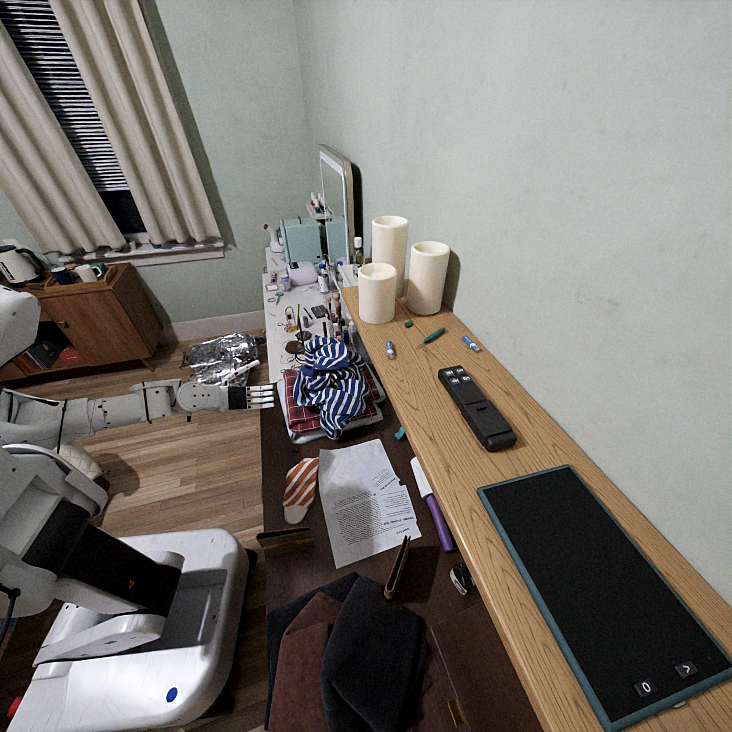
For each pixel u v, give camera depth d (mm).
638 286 307
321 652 522
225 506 1655
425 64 591
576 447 409
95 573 693
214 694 947
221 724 1080
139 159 1895
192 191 2040
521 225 437
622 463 359
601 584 286
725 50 222
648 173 281
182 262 2386
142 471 1810
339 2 990
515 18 383
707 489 284
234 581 1093
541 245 411
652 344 305
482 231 522
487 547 319
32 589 543
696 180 251
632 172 293
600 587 285
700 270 259
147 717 843
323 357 929
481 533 329
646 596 279
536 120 382
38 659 932
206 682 897
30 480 558
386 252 636
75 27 1499
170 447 1934
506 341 517
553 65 348
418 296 635
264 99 1935
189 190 2010
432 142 619
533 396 480
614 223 317
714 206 243
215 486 1740
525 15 369
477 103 476
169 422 2082
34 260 1953
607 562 300
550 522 328
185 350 2673
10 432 613
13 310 512
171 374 2443
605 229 327
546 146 375
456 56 501
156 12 1608
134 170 1877
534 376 469
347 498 807
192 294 2559
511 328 498
